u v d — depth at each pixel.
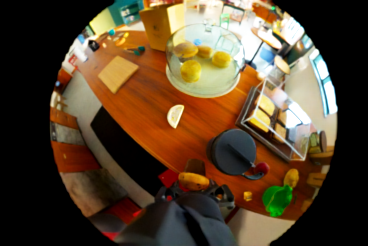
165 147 0.341
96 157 1.129
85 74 0.464
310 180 0.253
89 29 2.006
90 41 0.428
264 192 0.285
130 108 0.380
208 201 0.097
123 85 0.414
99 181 0.753
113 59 0.458
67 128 0.835
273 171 0.314
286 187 0.222
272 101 0.377
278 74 1.662
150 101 0.389
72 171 0.499
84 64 0.512
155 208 0.055
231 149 0.209
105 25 1.971
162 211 0.051
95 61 0.500
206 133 0.357
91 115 1.325
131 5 1.661
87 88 1.510
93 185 0.624
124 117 0.369
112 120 1.302
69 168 0.480
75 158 0.673
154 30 0.348
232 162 0.201
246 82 0.426
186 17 2.362
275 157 0.330
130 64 0.432
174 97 0.394
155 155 0.332
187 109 0.381
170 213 0.051
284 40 1.507
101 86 0.418
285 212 0.241
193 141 0.348
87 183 0.569
